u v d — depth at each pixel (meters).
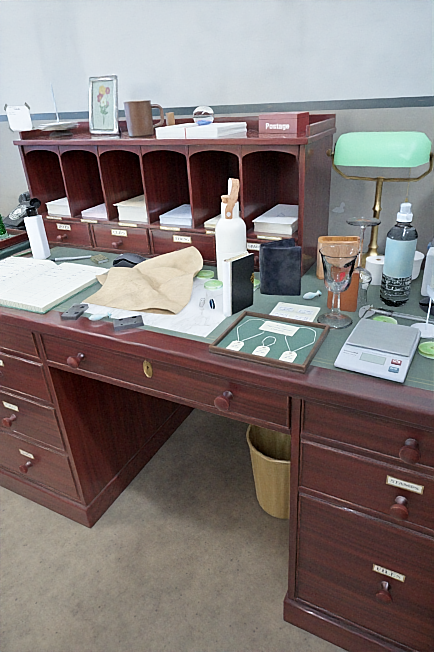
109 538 1.407
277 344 0.896
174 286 1.159
